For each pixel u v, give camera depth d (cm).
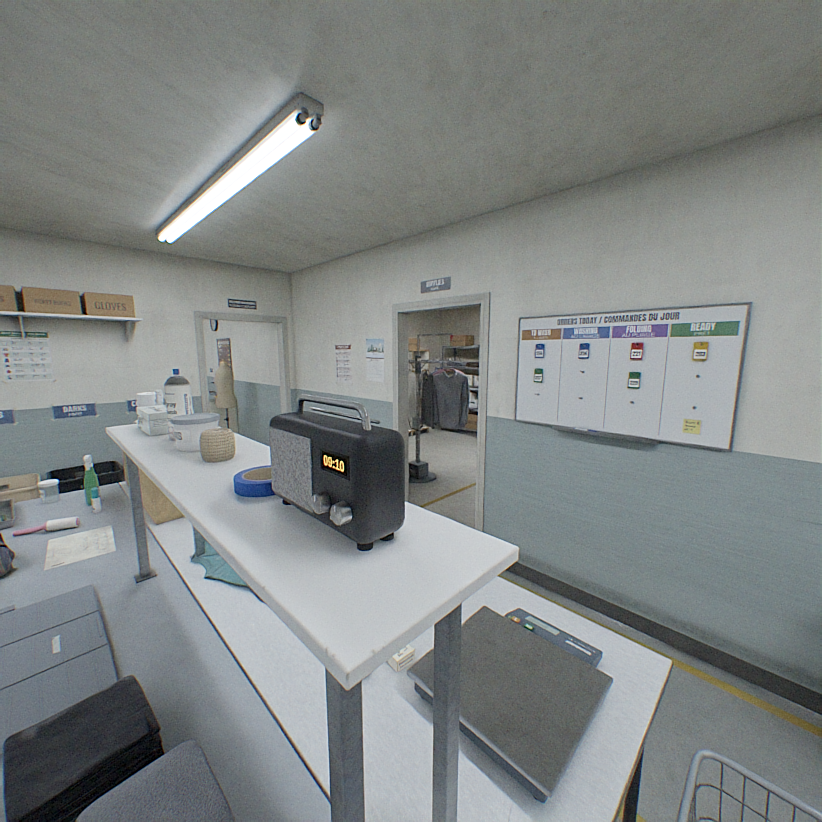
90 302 324.6
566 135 173.3
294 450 55.6
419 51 124.6
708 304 190.1
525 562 281.6
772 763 156.1
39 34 117.8
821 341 164.3
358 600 39.3
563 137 174.9
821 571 172.0
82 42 120.8
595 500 240.2
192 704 85.7
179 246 357.4
